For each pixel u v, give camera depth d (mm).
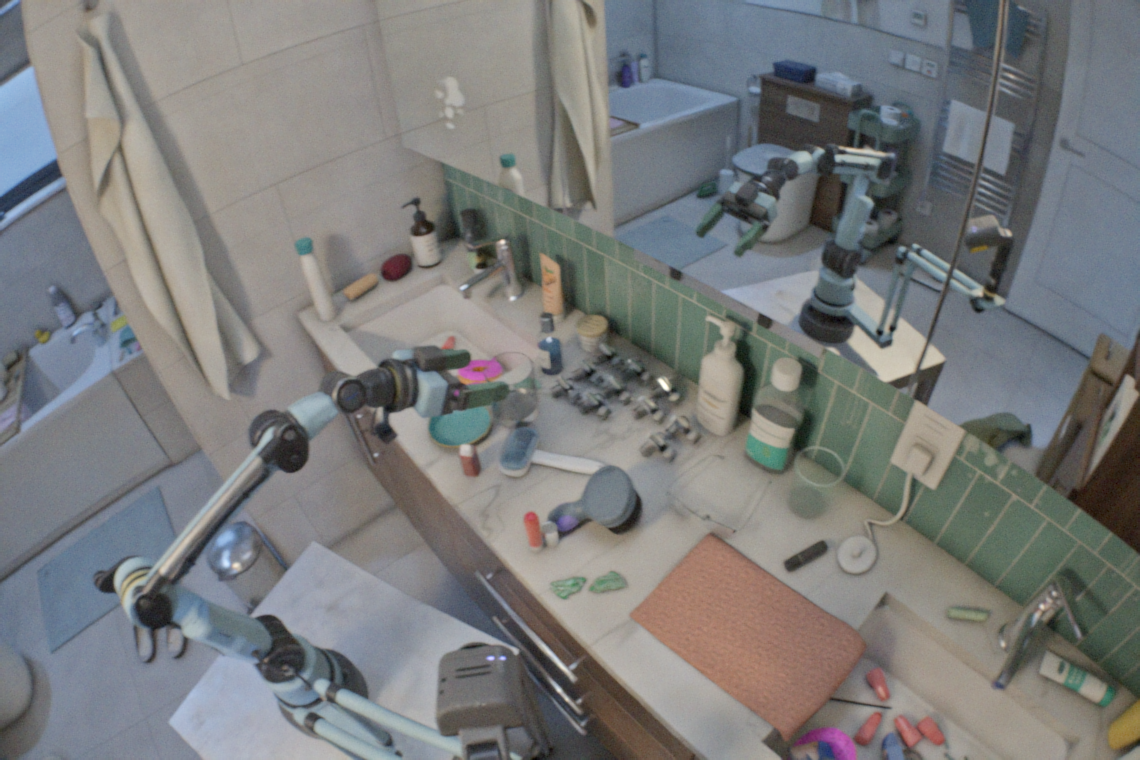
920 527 843
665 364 1196
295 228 1343
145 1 818
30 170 1873
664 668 745
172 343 1253
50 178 1955
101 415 1920
